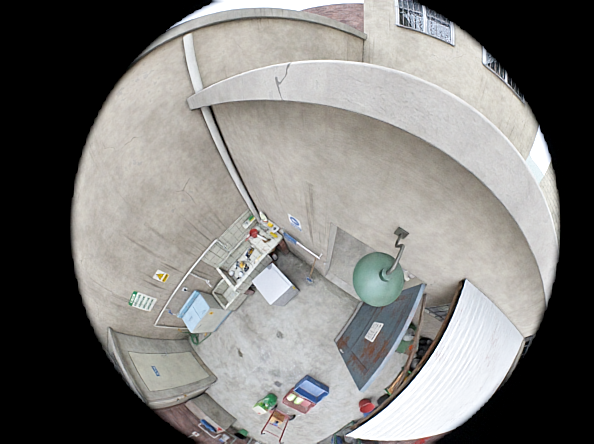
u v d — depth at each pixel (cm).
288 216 175.5
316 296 283.1
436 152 37.4
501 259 33.1
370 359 84.7
